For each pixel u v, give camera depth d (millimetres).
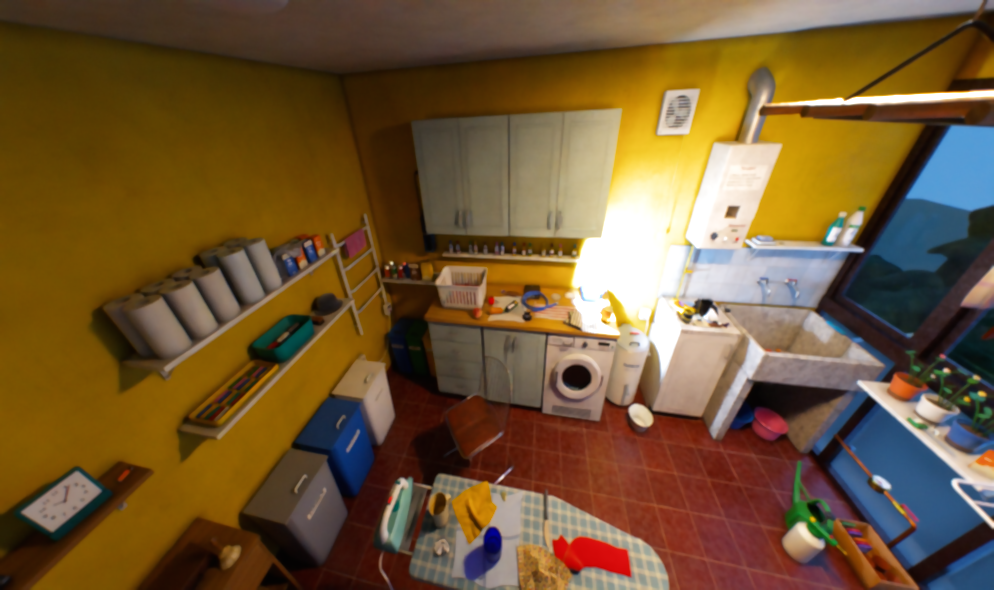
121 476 1058
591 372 2324
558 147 1881
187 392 1339
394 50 1527
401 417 2761
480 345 2463
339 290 2338
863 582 1676
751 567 1764
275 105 1706
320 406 2190
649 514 2016
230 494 1556
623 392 2626
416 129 2007
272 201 1717
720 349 2172
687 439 2445
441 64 2062
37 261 920
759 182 1829
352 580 1806
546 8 1013
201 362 1390
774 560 1786
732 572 1750
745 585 1701
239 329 1561
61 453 986
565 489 2174
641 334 2545
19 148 879
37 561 871
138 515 1190
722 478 2183
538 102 2051
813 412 2206
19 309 893
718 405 2383
